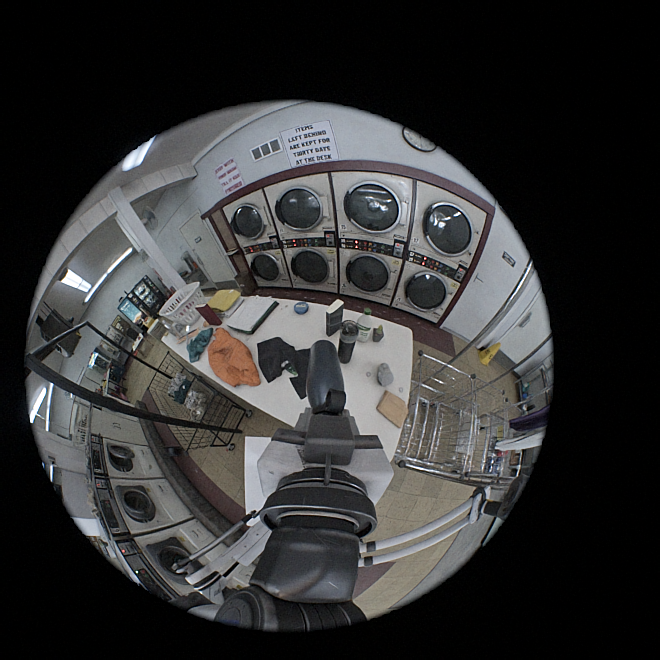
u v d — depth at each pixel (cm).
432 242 62.2
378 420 50.1
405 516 60.0
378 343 65.7
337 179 57.7
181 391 132.9
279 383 69.1
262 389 69.7
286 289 250.2
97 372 226.8
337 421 9.6
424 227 55.2
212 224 150.2
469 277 55.3
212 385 187.0
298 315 87.6
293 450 9.4
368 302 190.6
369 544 9.1
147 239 72.0
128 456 73.9
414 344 141.8
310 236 137.4
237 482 119.4
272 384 69.7
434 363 122.9
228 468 128.9
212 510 98.3
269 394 67.6
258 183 79.1
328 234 125.6
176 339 110.0
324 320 80.8
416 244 78.6
